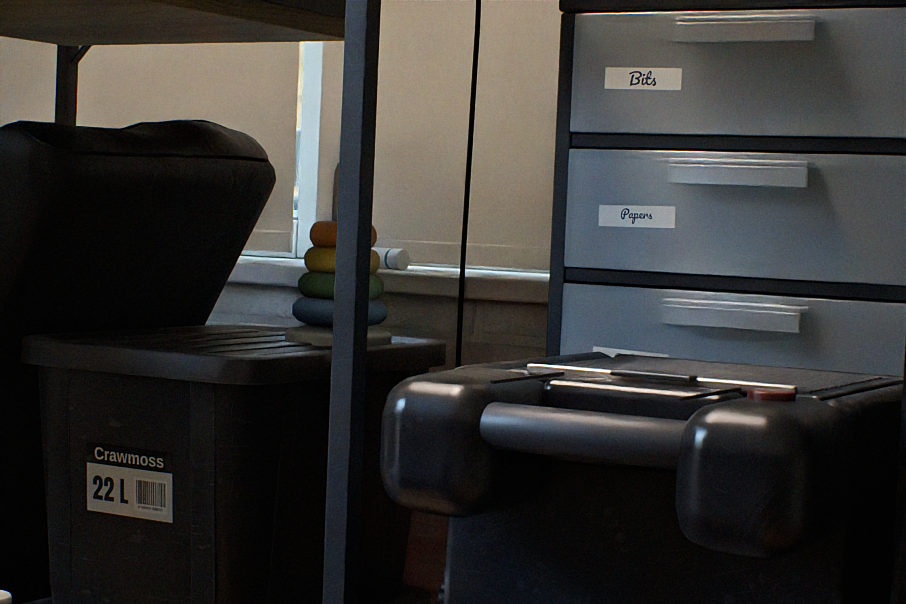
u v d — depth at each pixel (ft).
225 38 6.282
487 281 6.522
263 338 6.163
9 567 6.450
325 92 7.485
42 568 6.639
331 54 7.467
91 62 8.122
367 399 5.820
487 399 3.866
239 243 6.385
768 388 3.926
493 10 7.078
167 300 6.233
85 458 5.523
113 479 5.472
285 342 6.022
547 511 4.112
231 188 6.137
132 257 5.911
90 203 5.557
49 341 5.500
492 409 3.841
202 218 6.102
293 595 5.573
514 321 6.582
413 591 6.235
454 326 6.709
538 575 4.127
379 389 5.879
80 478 5.540
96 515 5.520
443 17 7.193
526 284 6.442
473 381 3.909
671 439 3.620
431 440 3.862
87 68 8.134
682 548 3.946
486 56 7.099
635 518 4.001
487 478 3.857
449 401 3.856
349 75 4.447
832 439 3.617
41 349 5.512
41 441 6.130
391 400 3.938
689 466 3.578
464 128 7.156
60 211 5.463
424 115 7.247
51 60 8.243
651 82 4.970
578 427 3.725
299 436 5.493
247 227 6.364
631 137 5.041
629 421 3.687
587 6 5.072
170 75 7.895
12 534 6.334
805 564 3.805
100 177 5.527
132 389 5.409
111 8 5.451
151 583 5.436
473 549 4.211
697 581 3.930
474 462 3.841
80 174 5.445
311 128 7.782
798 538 3.513
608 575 4.038
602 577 4.045
